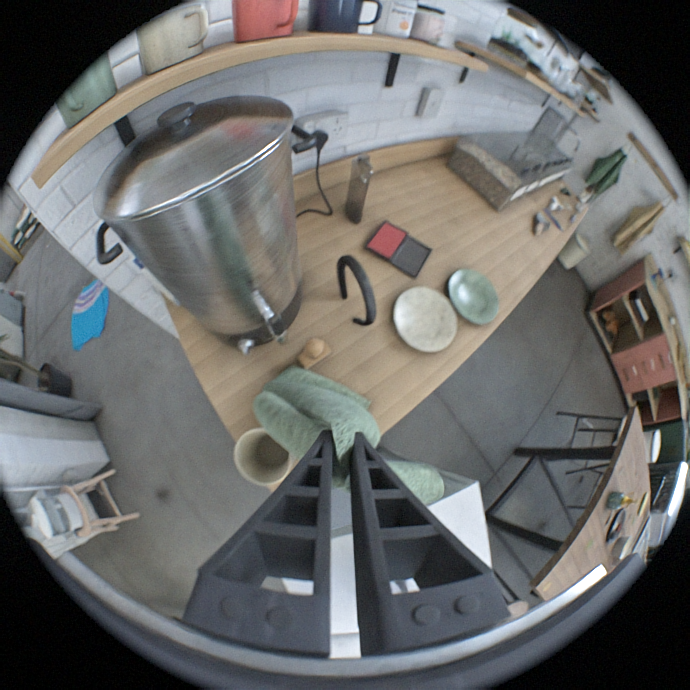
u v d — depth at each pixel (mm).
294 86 324
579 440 1439
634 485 477
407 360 541
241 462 322
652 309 1184
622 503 378
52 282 1349
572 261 1811
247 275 287
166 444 1194
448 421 1407
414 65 365
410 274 593
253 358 510
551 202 831
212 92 245
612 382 1647
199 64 111
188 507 1100
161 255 197
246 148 158
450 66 385
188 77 119
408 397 519
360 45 172
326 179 623
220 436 1258
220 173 151
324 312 553
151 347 1344
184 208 157
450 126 676
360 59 312
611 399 1590
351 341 541
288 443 141
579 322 1772
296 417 145
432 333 560
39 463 449
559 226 775
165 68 105
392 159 690
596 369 1655
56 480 627
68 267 1417
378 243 604
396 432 1364
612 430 1047
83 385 1184
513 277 648
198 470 1181
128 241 173
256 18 94
